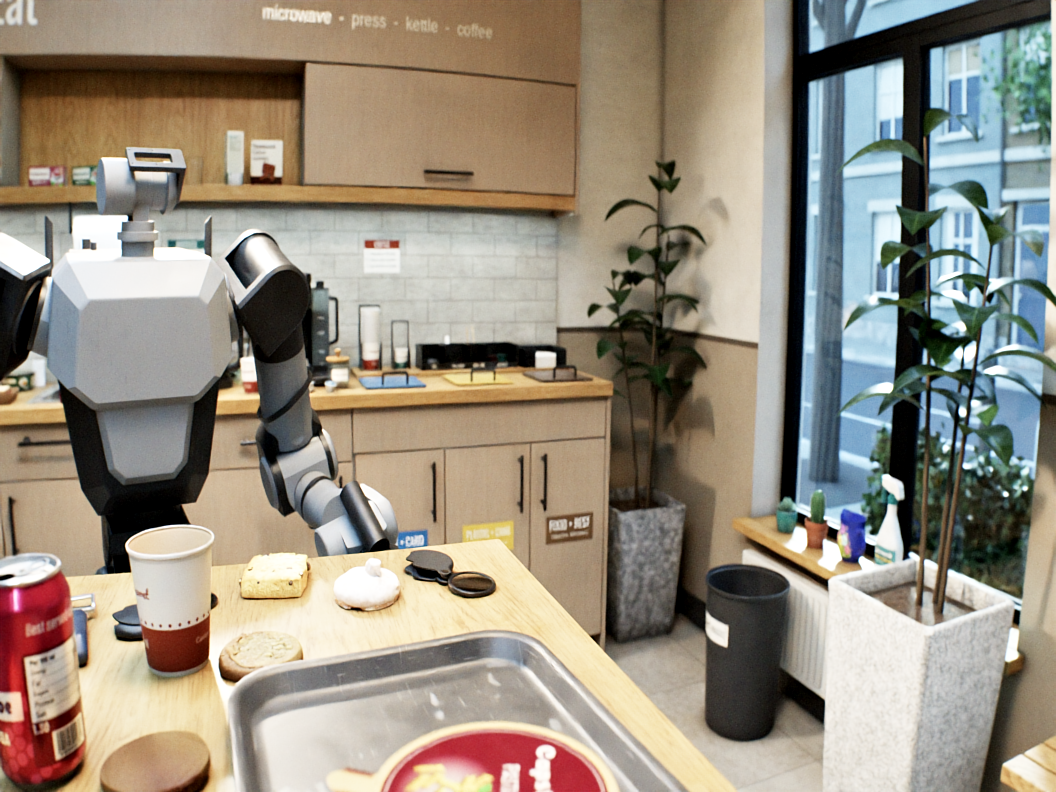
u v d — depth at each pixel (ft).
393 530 3.788
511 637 2.263
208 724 1.852
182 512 3.768
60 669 1.529
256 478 8.074
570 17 10.058
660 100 11.619
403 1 9.190
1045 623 5.791
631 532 10.343
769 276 9.568
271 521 8.180
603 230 11.465
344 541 3.622
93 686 1.959
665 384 10.513
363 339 9.675
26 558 1.605
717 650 8.256
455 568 2.997
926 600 6.278
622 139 11.437
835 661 6.299
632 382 11.910
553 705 2.017
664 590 10.709
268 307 3.807
